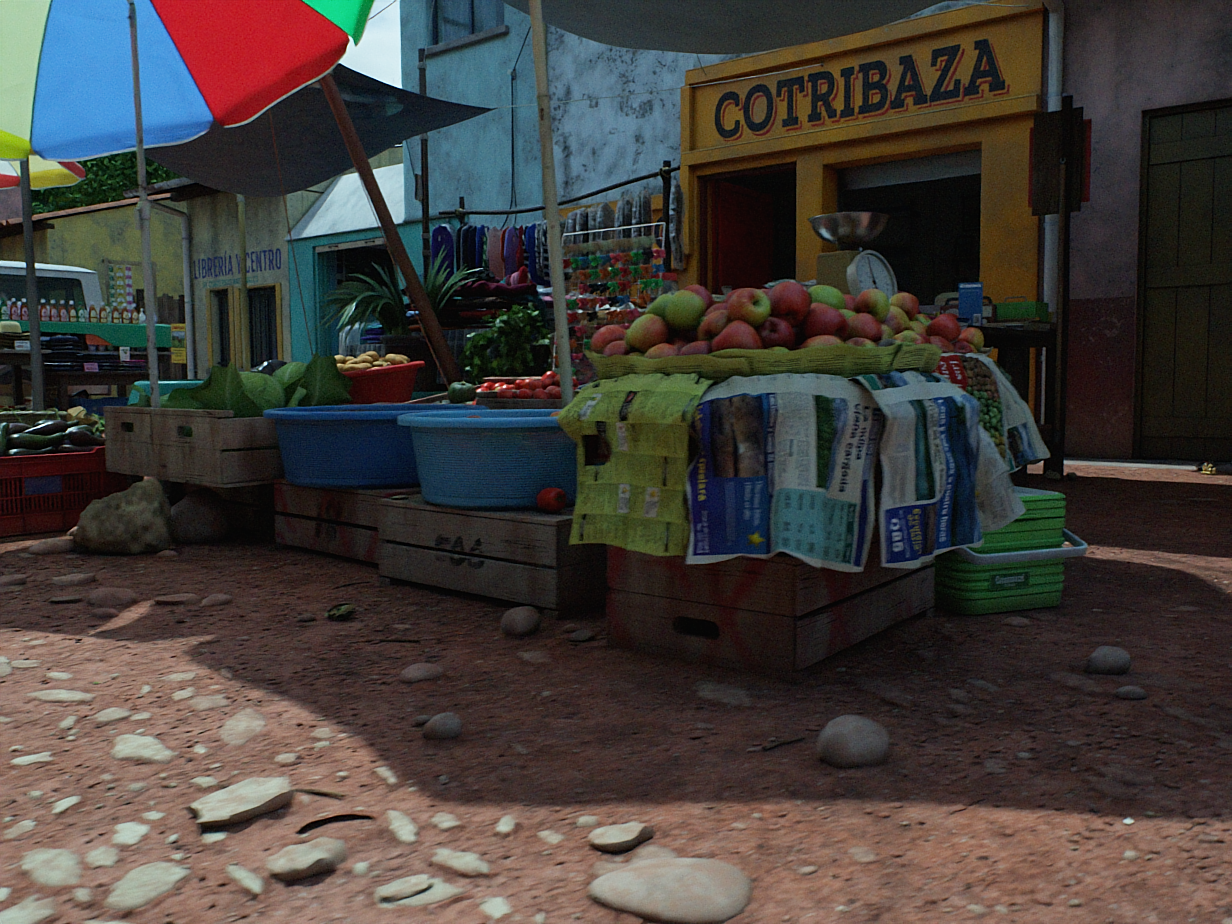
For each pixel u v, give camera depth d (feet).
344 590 8.523
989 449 6.331
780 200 37.535
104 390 41.308
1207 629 7.041
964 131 21.391
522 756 4.823
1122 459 19.980
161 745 4.964
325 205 36.594
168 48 12.713
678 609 6.371
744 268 27.421
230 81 13.222
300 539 10.249
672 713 5.438
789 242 36.874
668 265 21.857
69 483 12.140
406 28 31.818
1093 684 5.769
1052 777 4.532
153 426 11.064
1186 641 6.720
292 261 36.388
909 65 22.014
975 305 13.414
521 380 12.757
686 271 25.926
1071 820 4.088
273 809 4.194
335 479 9.445
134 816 4.213
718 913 3.342
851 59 22.835
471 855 3.797
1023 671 6.111
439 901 3.490
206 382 11.864
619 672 6.191
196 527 10.898
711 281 26.288
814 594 6.000
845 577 6.312
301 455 9.550
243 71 13.136
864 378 5.685
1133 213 19.618
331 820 4.166
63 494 11.856
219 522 10.993
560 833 4.010
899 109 22.228
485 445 7.805
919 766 4.667
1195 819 4.072
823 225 11.086
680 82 26.033
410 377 13.252
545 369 14.780
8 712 5.520
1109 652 5.971
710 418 5.525
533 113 28.810
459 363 14.564
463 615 7.636
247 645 6.868
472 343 13.837
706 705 5.560
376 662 6.412
